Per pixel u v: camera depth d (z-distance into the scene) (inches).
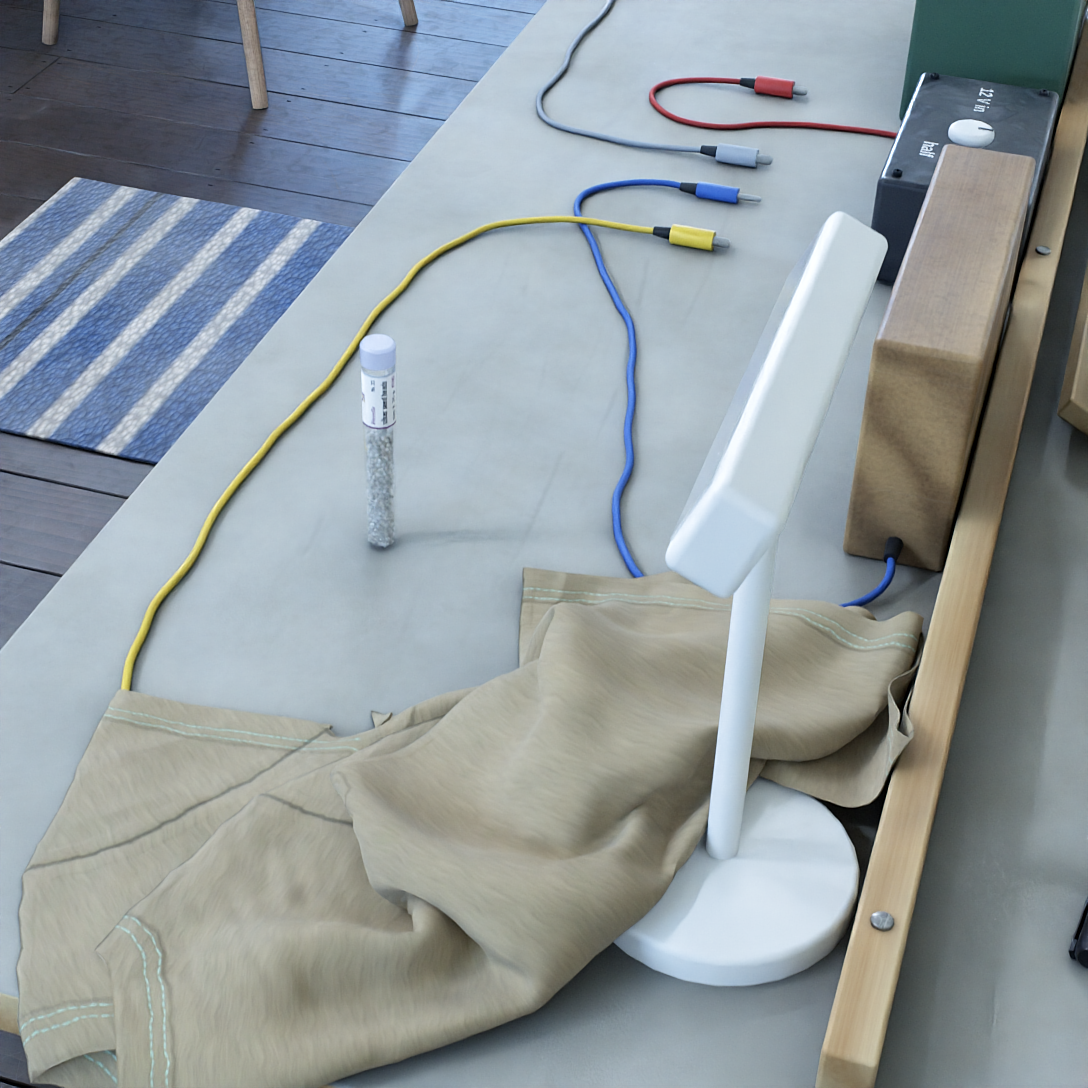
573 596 33.62
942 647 31.17
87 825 29.00
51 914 27.62
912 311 33.18
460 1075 25.77
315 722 30.91
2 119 116.50
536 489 36.28
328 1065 25.38
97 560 34.18
